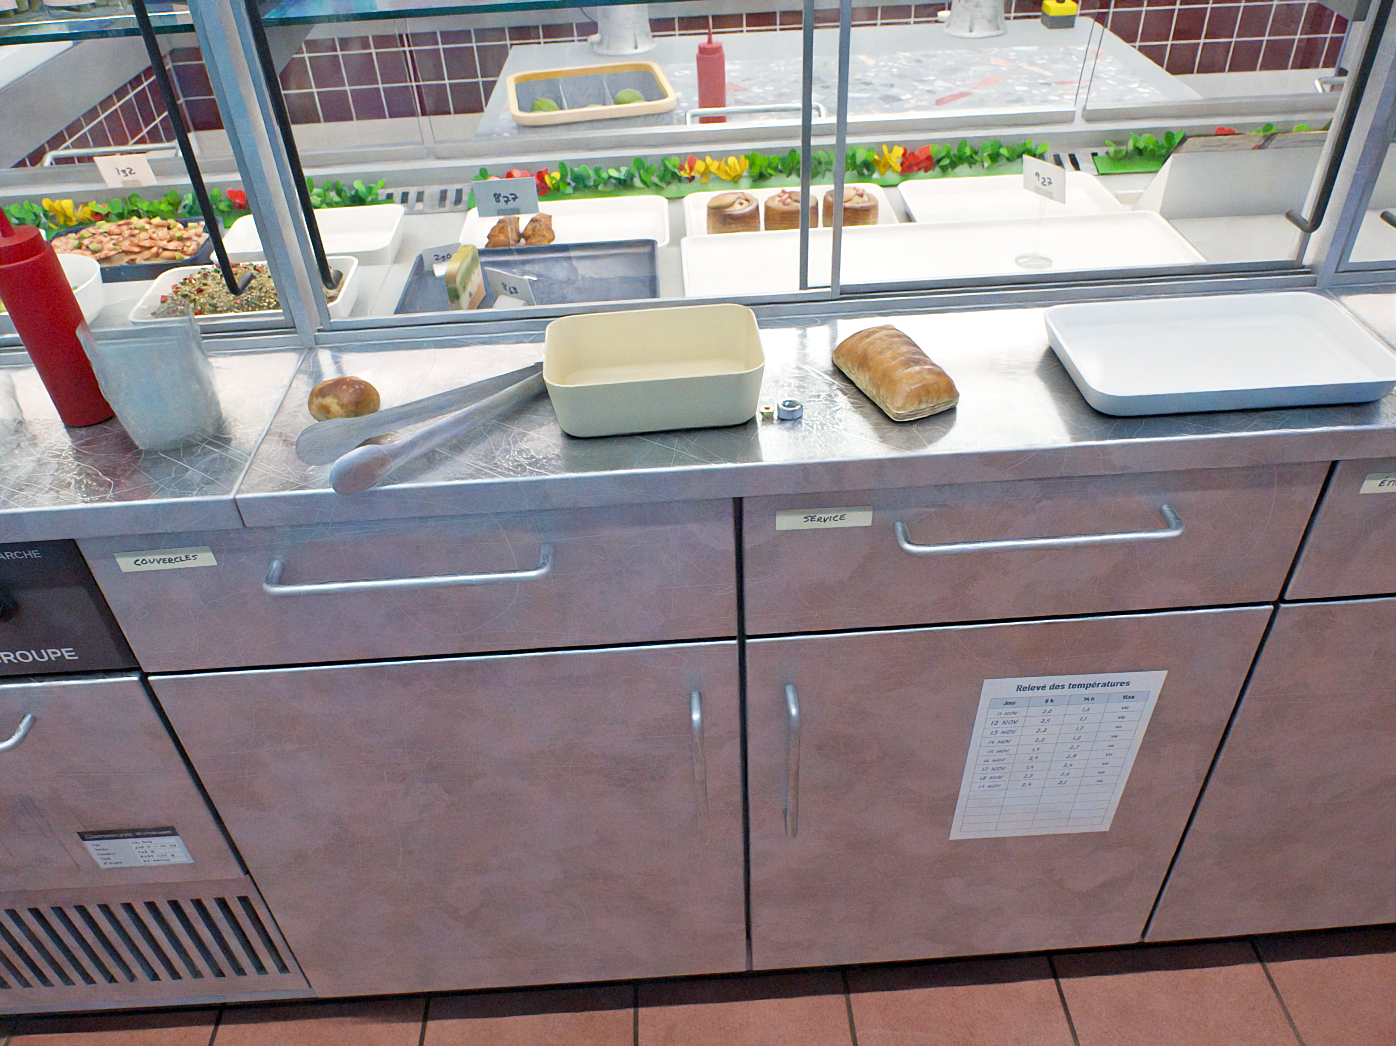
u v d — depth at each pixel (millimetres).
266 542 909
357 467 842
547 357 914
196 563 919
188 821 1141
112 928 1282
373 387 947
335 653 995
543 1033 1456
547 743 1088
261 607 955
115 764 1078
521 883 1240
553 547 924
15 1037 1477
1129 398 880
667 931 1319
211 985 1373
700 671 1033
